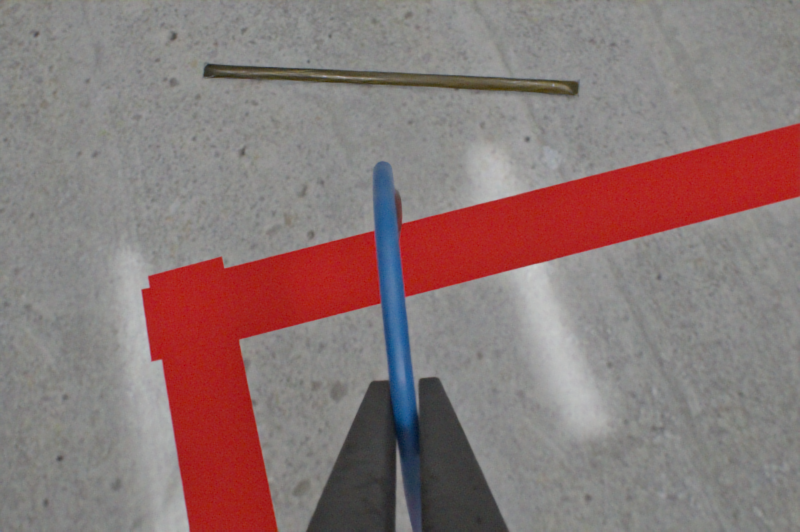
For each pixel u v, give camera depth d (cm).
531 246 29.4
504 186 30.4
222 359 28.7
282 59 33.3
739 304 28.1
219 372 28.5
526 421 27.1
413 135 31.5
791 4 32.5
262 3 34.5
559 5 33.3
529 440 26.9
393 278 12.0
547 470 26.5
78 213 31.3
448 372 27.9
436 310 28.8
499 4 33.6
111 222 31.1
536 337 28.2
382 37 33.4
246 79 33.1
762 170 29.9
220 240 30.5
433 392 12.0
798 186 29.5
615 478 26.2
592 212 29.7
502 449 26.8
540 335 28.2
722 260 28.7
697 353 27.6
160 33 34.3
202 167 31.7
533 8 33.4
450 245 29.7
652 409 27.0
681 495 25.9
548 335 28.2
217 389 28.3
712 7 32.8
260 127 32.2
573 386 27.4
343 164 31.3
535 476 26.4
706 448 26.4
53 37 34.6
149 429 28.0
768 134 30.4
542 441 26.8
